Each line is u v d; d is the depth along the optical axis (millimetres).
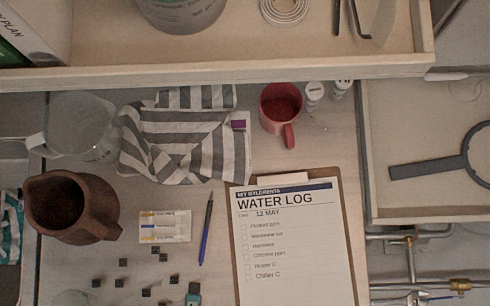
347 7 552
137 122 963
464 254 1683
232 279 910
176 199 944
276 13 537
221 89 971
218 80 539
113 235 807
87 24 556
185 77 525
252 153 959
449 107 968
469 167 930
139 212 930
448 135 956
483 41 625
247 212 929
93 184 817
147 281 914
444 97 973
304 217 925
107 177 957
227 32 550
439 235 1376
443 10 583
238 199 935
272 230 921
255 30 549
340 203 928
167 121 959
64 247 931
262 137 966
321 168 946
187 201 943
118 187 952
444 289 1661
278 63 508
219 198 943
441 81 980
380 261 1686
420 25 516
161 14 503
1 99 997
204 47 547
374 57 507
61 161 966
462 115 964
